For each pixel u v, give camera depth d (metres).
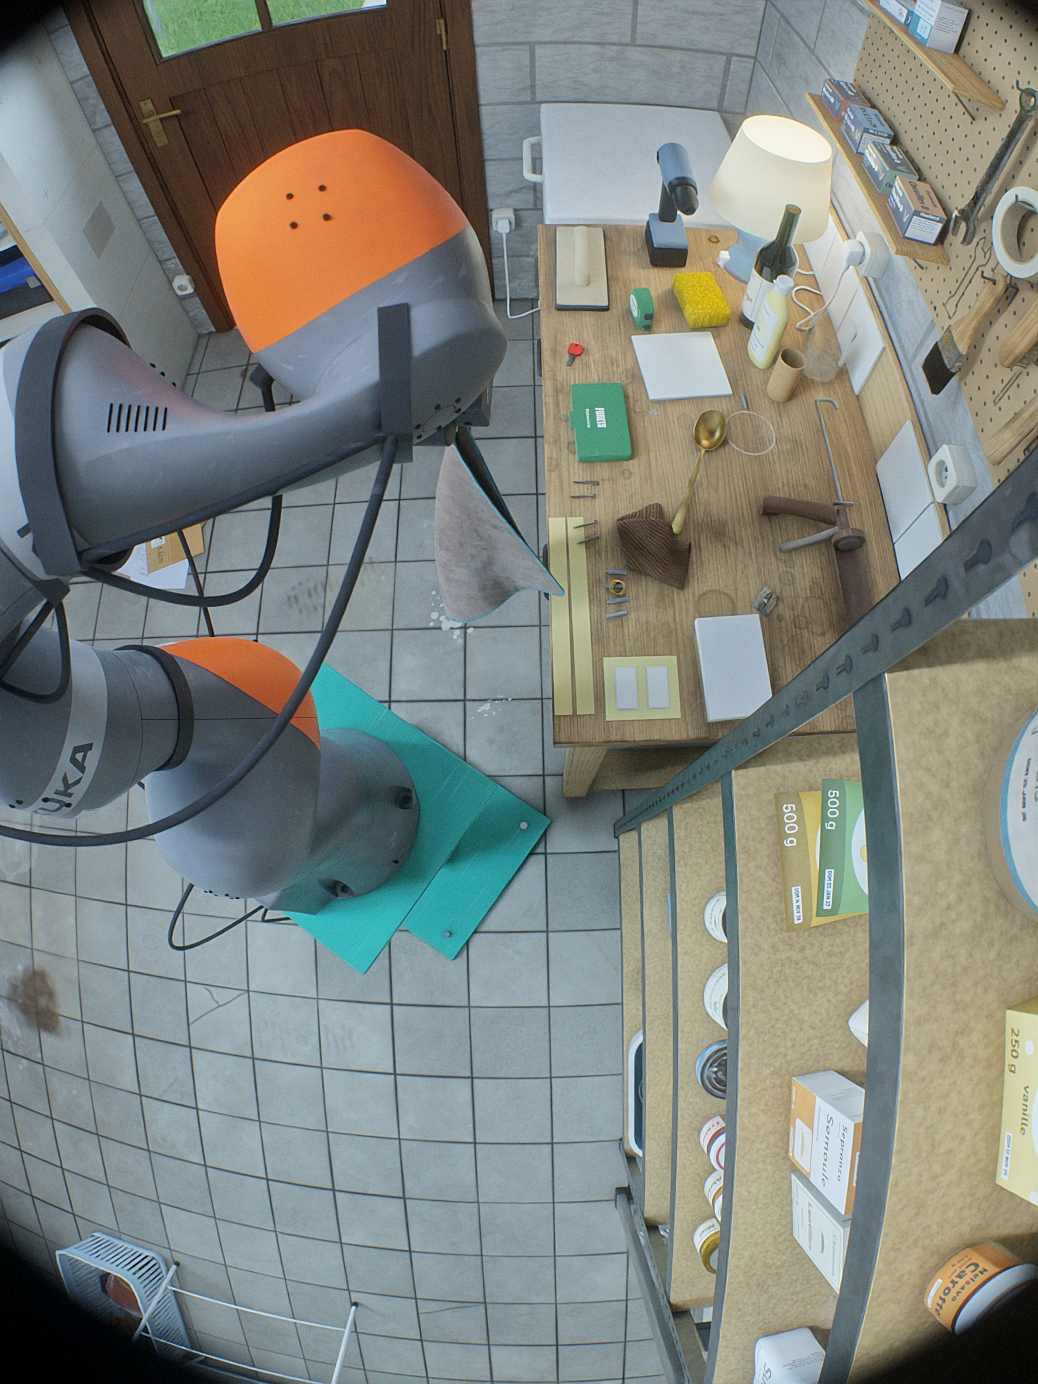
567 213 1.366
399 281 0.293
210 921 1.745
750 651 0.972
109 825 1.820
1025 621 0.354
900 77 0.722
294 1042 1.649
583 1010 1.682
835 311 1.205
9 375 0.249
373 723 1.025
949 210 0.729
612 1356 1.305
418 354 0.300
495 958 1.726
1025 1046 0.263
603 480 1.124
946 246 0.764
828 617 1.054
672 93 1.495
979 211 0.611
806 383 1.186
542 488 2.111
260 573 0.383
